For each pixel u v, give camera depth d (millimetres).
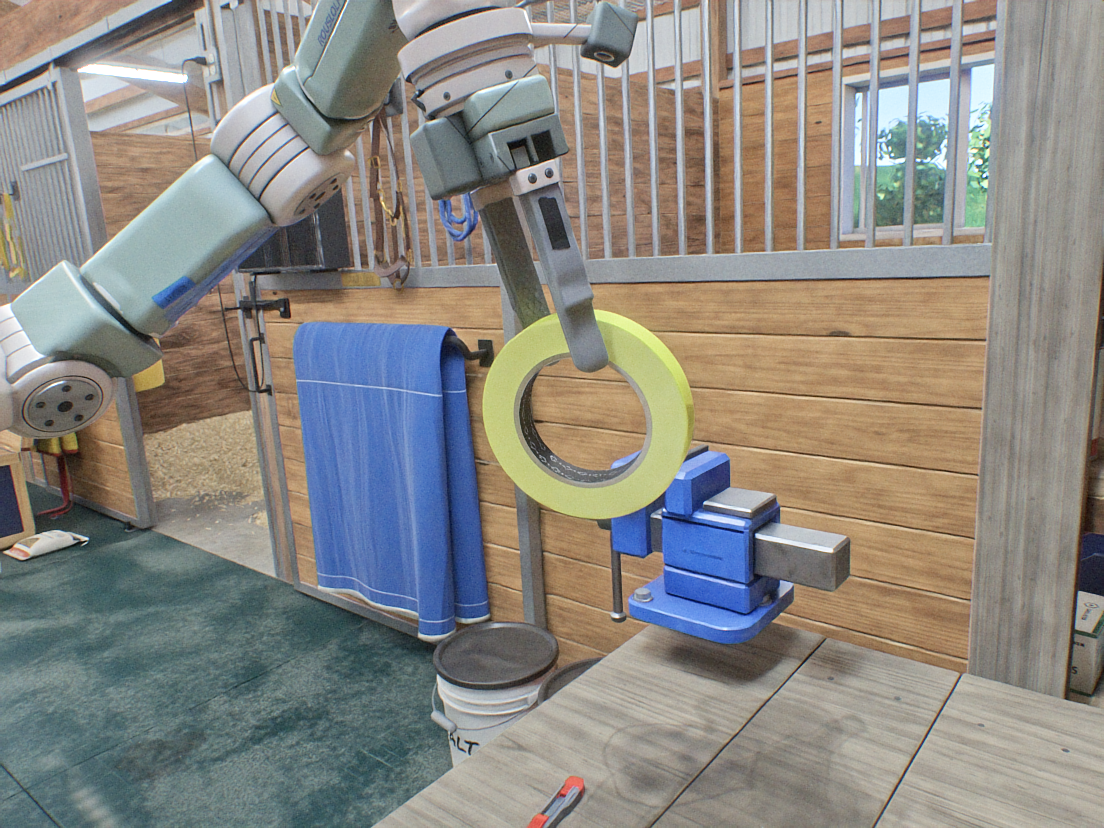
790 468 1866
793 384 1819
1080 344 729
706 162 1852
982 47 4572
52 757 2300
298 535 3196
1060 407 749
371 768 2164
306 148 519
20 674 2788
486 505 2455
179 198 519
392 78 487
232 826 1974
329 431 2618
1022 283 748
